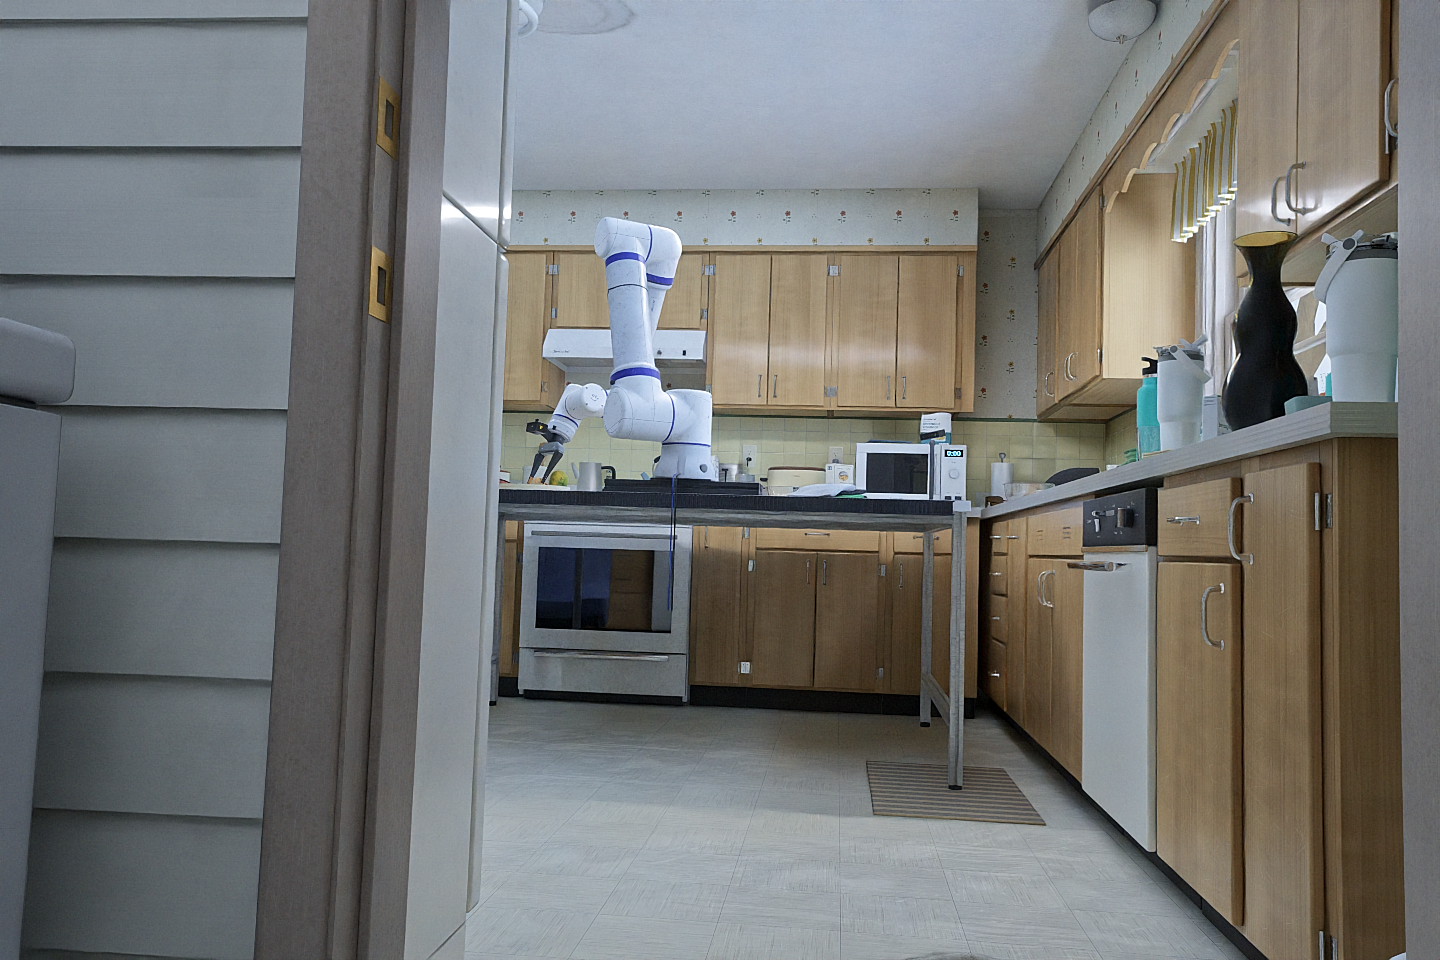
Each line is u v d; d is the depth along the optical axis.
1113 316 4.045
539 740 3.923
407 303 1.010
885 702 4.832
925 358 5.097
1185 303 4.021
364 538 0.957
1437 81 0.940
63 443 0.972
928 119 4.354
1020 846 2.692
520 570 4.971
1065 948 1.999
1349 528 1.494
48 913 0.942
